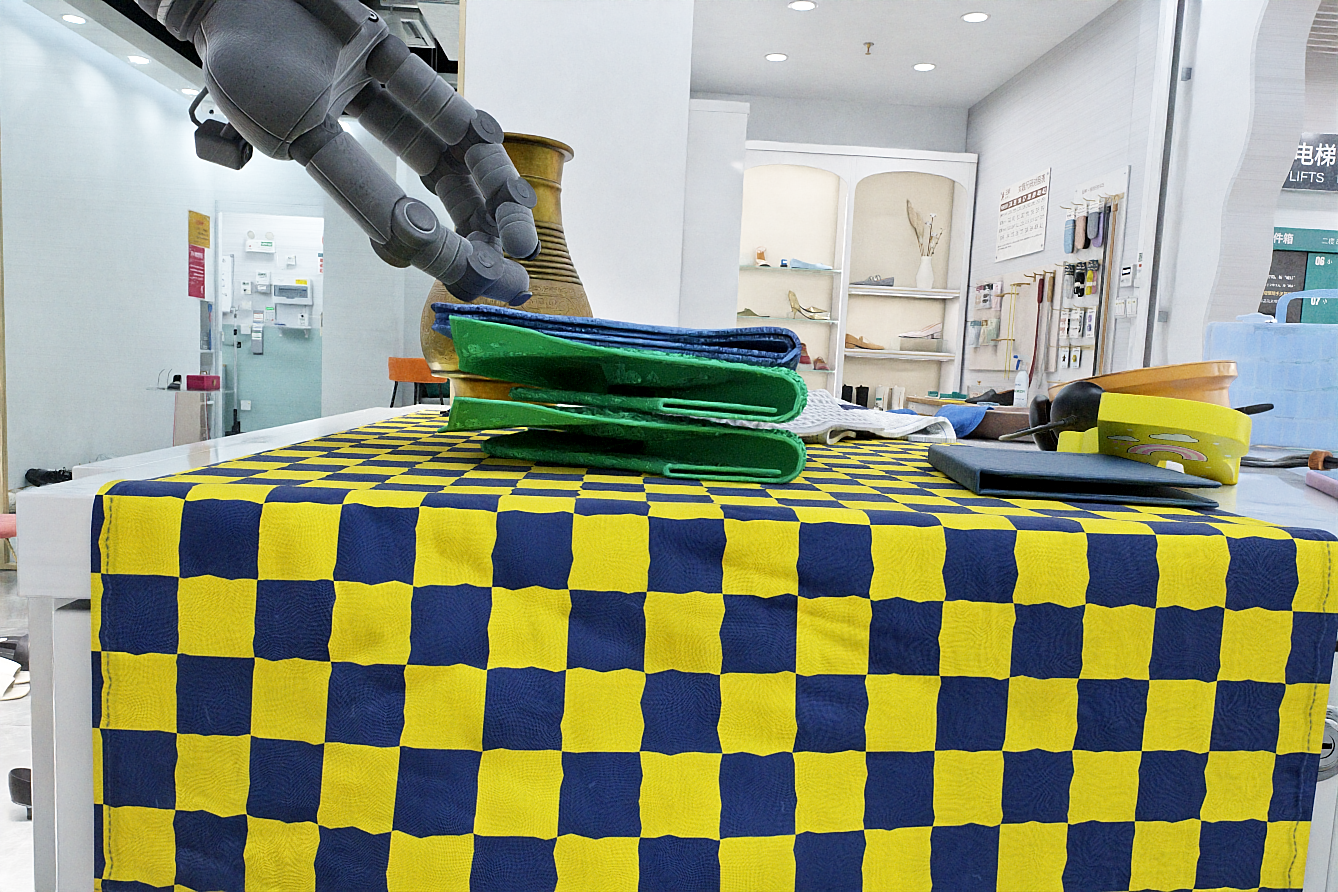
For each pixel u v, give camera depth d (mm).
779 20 4556
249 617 352
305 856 345
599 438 608
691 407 487
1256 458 771
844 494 445
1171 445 547
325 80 463
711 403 453
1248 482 608
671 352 494
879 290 5731
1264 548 375
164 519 352
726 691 354
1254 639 376
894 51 4918
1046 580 369
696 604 358
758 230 5909
